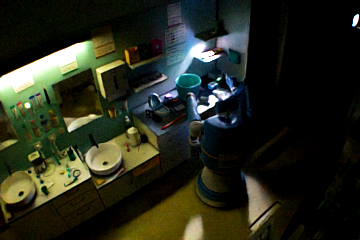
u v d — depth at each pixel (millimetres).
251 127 2491
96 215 2849
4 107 2024
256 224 2713
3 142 2140
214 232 2674
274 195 2997
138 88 2791
